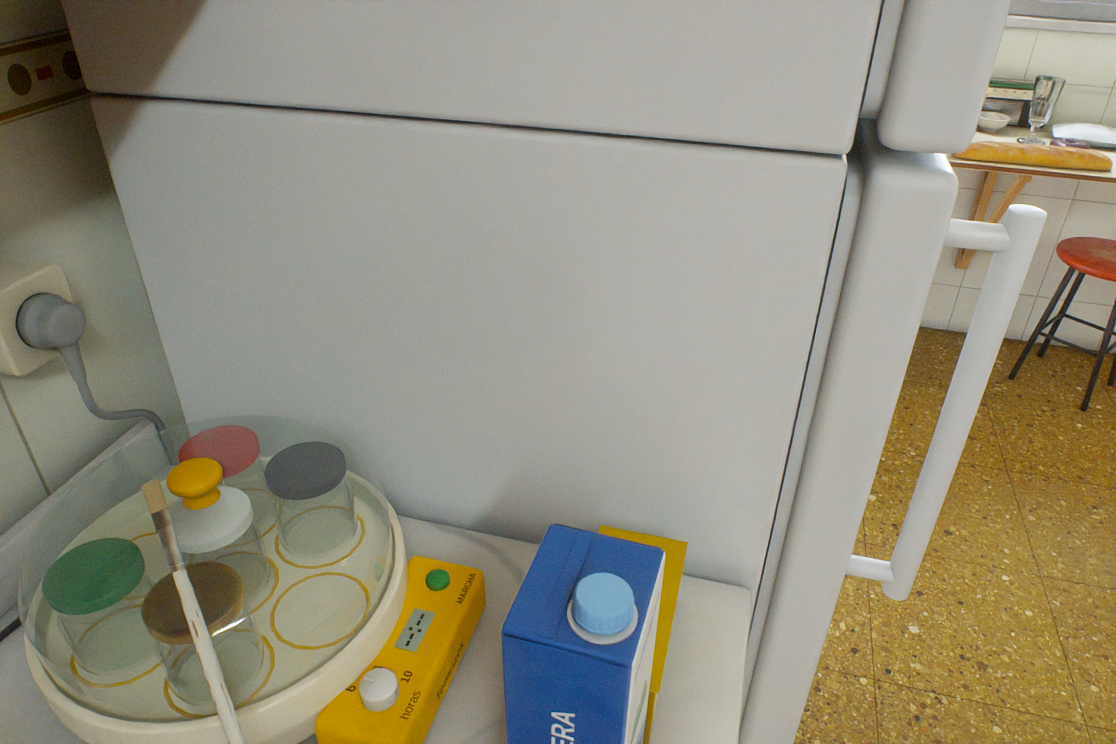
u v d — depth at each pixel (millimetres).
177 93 540
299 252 583
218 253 604
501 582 616
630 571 374
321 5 479
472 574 567
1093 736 1461
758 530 602
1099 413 2365
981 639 1654
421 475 671
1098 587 1776
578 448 608
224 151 554
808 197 460
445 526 668
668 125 460
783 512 602
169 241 612
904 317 482
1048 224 2517
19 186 571
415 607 541
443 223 536
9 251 571
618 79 454
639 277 517
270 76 514
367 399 642
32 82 567
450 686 536
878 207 453
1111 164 1981
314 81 507
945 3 390
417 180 524
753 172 461
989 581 1792
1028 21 2231
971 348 519
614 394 572
